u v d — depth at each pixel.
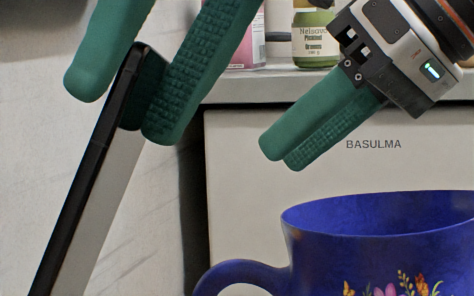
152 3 0.386
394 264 0.396
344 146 1.403
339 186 1.412
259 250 1.453
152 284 1.375
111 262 1.229
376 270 0.398
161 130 0.418
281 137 0.661
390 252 0.395
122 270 1.265
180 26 1.506
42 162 1.043
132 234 1.302
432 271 0.399
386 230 0.484
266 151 0.664
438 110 1.366
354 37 0.621
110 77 0.384
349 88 0.643
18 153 0.990
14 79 0.982
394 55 0.606
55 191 1.074
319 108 0.649
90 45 0.389
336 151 1.407
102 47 0.384
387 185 1.396
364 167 1.400
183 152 1.517
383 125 1.386
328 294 0.410
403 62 0.616
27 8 1.009
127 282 1.282
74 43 1.125
